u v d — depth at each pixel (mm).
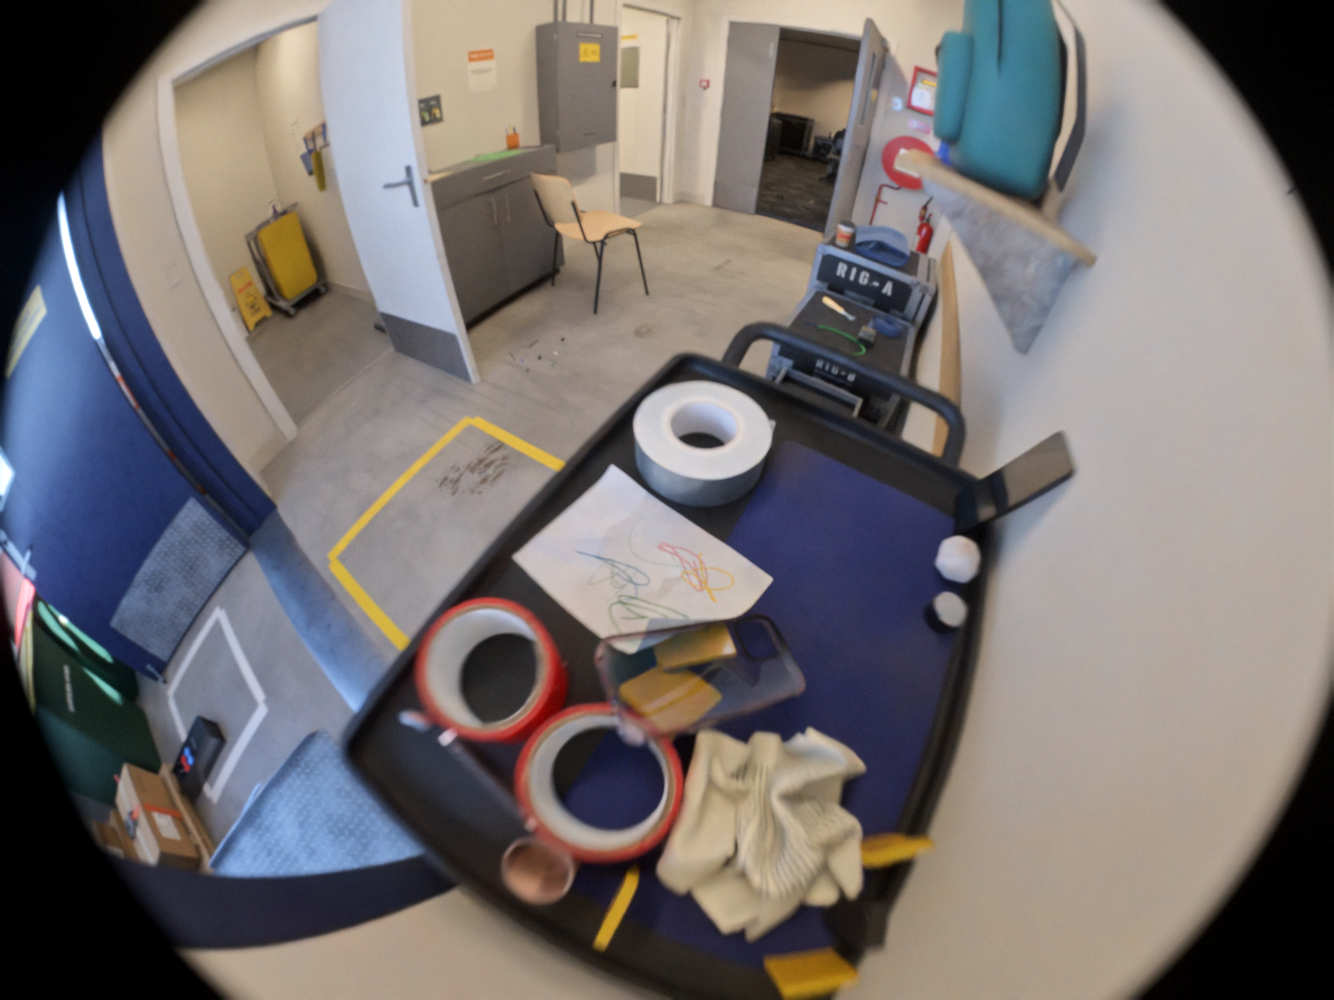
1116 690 149
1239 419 87
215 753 645
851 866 198
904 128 2341
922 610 383
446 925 172
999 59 213
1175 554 138
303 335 2246
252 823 530
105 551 444
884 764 291
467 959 143
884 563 416
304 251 2225
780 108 6927
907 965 135
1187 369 145
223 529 1049
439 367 1892
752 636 366
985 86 257
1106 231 271
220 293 936
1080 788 132
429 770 267
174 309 711
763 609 382
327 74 686
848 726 315
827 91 6121
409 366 1951
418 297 1548
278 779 692
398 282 1535
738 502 458
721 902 208
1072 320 366
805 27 1965
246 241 1972
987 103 272
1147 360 203
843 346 1449
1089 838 97
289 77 963
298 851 554
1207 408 122
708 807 265
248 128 1299
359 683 999
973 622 358
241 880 57
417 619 1166
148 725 525
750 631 368
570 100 1878
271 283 2230
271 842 522
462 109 1490
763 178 5087
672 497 450
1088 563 240
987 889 141
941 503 472
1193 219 102
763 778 287
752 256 2935
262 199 1981
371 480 1484
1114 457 241
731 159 3332
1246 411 79
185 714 684
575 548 412
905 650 357
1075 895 73
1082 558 251
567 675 333
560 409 1768
